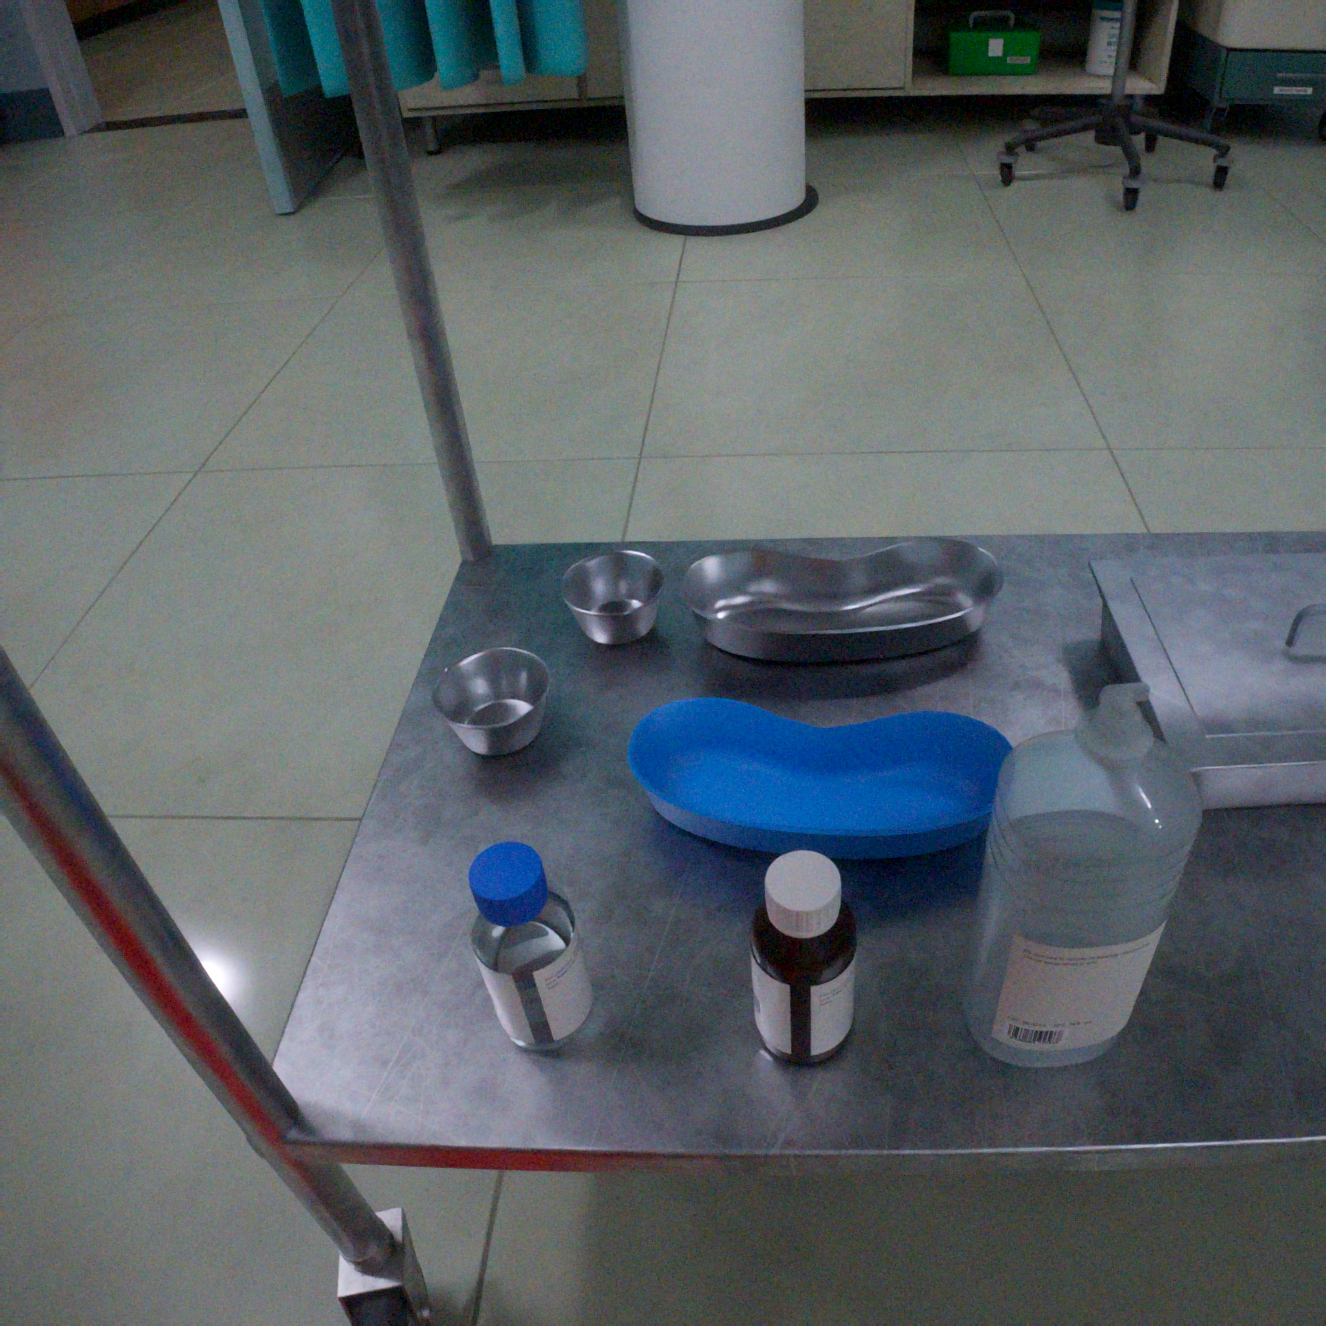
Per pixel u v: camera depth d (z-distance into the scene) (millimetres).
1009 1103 449
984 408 1431
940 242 1934
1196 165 2289
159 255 2092
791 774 601
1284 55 2254
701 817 543
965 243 1927
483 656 646
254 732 992
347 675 1052
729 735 609
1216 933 510
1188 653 597
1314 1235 610
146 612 1146
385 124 589
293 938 810
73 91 3015
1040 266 1829
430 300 659
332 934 530
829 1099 455
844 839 530
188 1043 389
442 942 525
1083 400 1441
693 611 678
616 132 2642
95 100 3134
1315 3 2178
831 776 595
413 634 1099
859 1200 645
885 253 1898
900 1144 438
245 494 1333
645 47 1829
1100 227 1979
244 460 1402
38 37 2871
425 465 1369
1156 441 1349
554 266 1910
